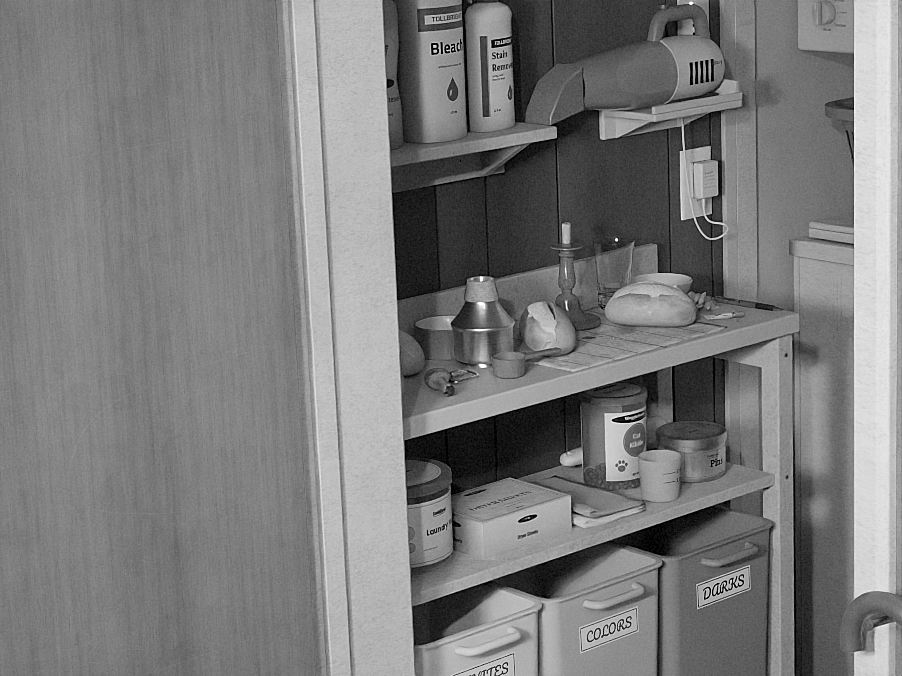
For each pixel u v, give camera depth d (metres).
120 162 2.502
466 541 3.197
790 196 3.909
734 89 3.606
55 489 2.511
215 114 2.575
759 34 3.794
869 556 2.074
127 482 2.572
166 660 2.646
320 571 2.834
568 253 3.408
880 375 2.023
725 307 3.517
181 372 2.599
